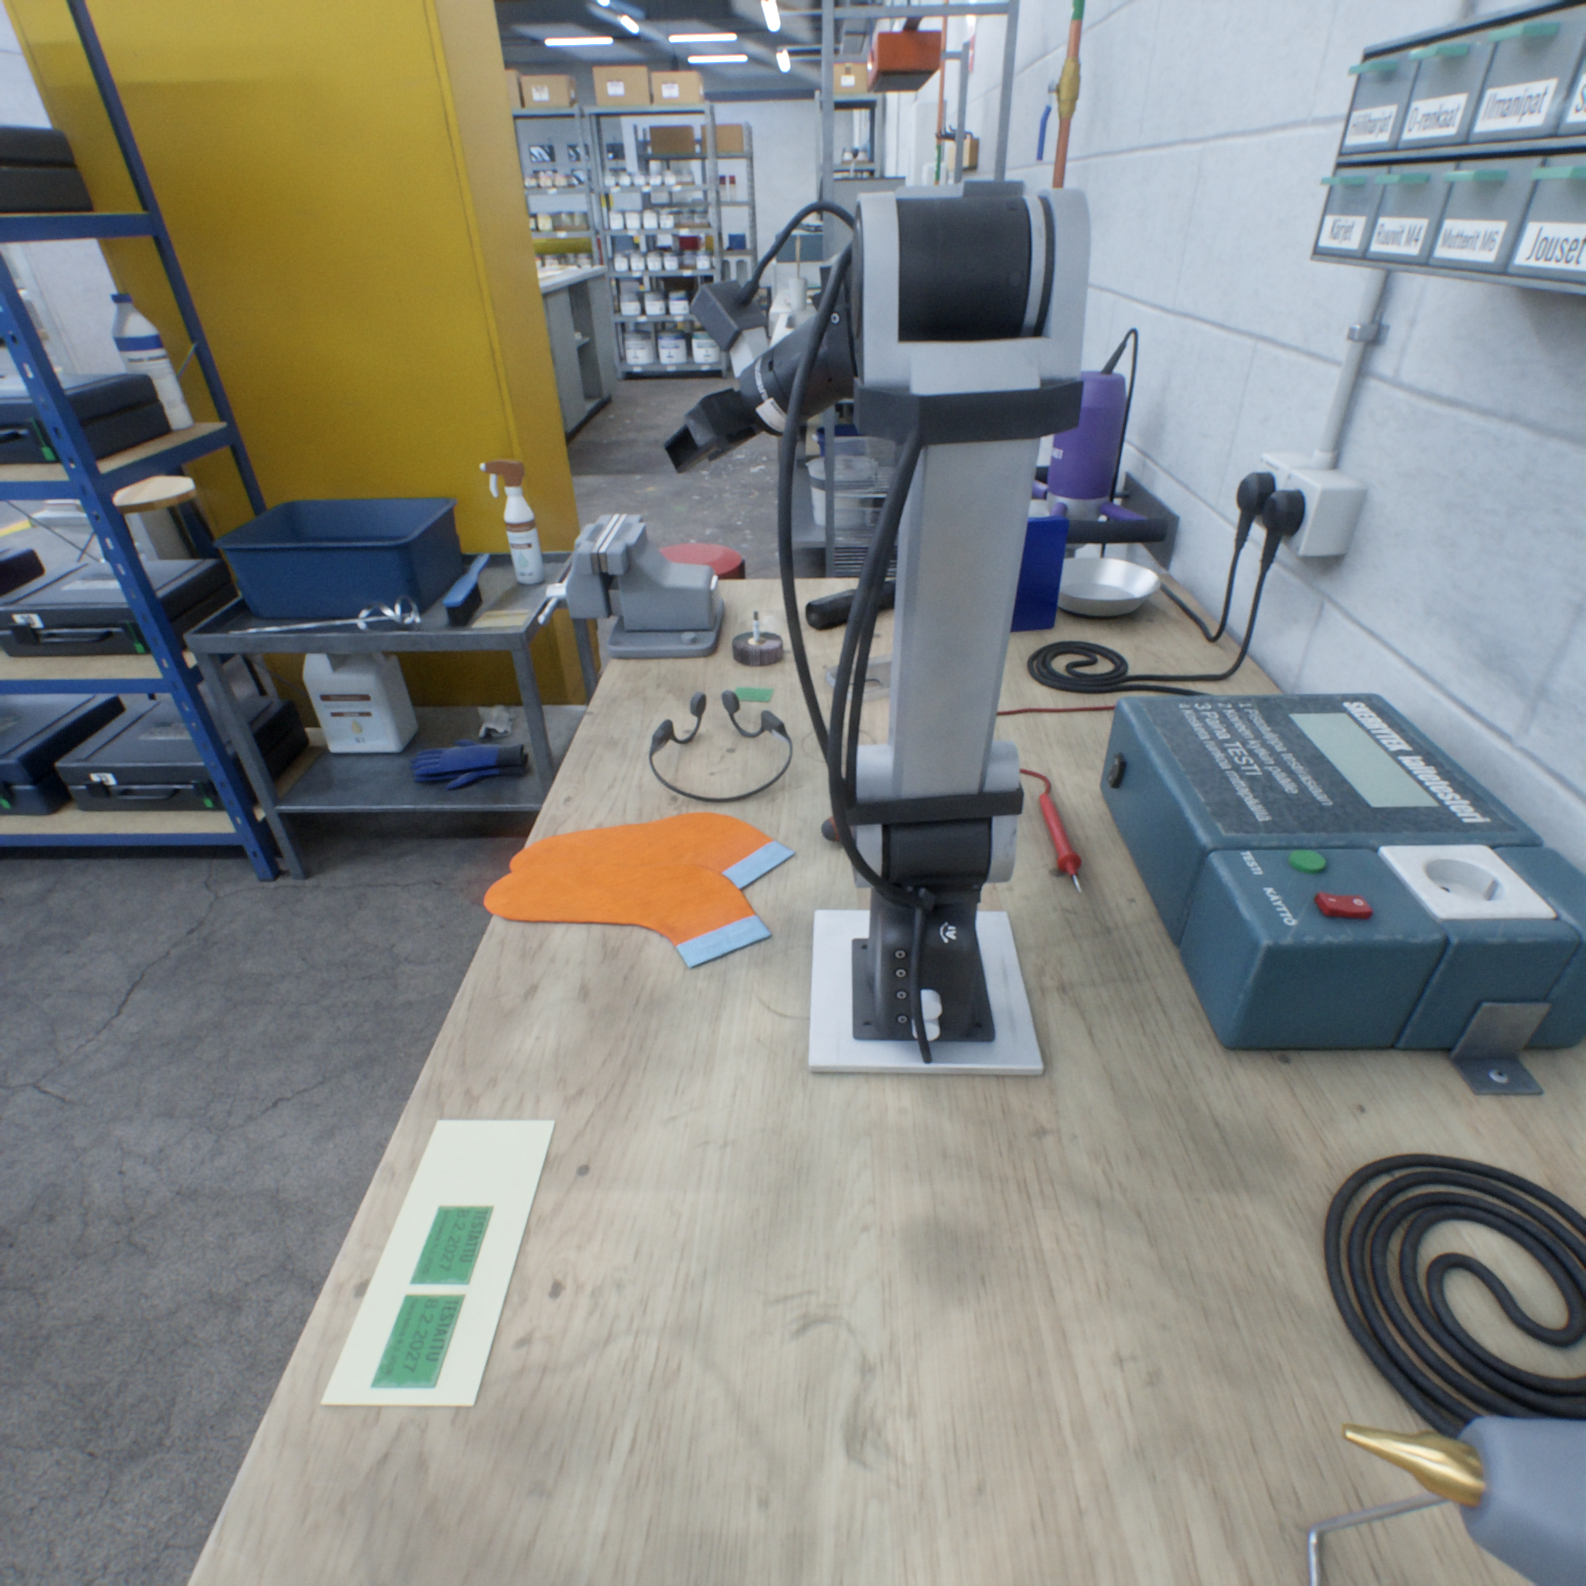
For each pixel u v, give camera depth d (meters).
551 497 2.573
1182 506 1.263
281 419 2.281
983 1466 0.376
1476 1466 0.251
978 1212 0.470
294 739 2.332
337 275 2.099
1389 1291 0.425
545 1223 0.470
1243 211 1.074
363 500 2.098
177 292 1.895
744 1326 0.425
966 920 0.520
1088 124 1.688
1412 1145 0.497
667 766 0.851
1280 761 0.647
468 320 2.147
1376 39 0.816
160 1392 1.225
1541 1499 0.237
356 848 2.267
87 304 2.927
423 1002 1.821
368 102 1.917
